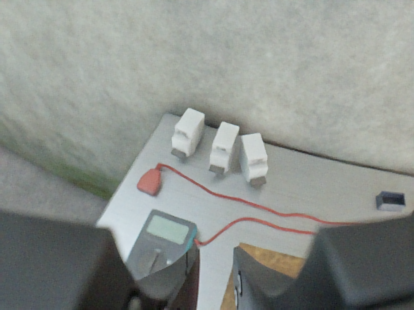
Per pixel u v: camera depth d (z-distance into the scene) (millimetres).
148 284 56
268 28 502
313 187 562
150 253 374
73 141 868
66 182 1092
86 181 1029
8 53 709
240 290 77
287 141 638
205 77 585
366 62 502
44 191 1028
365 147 608
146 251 377
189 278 72
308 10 473
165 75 606
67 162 978
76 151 902
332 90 544
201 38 539
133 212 448
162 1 515
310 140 624
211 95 608
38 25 619
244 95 590
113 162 871
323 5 465
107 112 726
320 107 570
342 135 600
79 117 776
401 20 454
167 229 413
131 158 826
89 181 1020
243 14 498
